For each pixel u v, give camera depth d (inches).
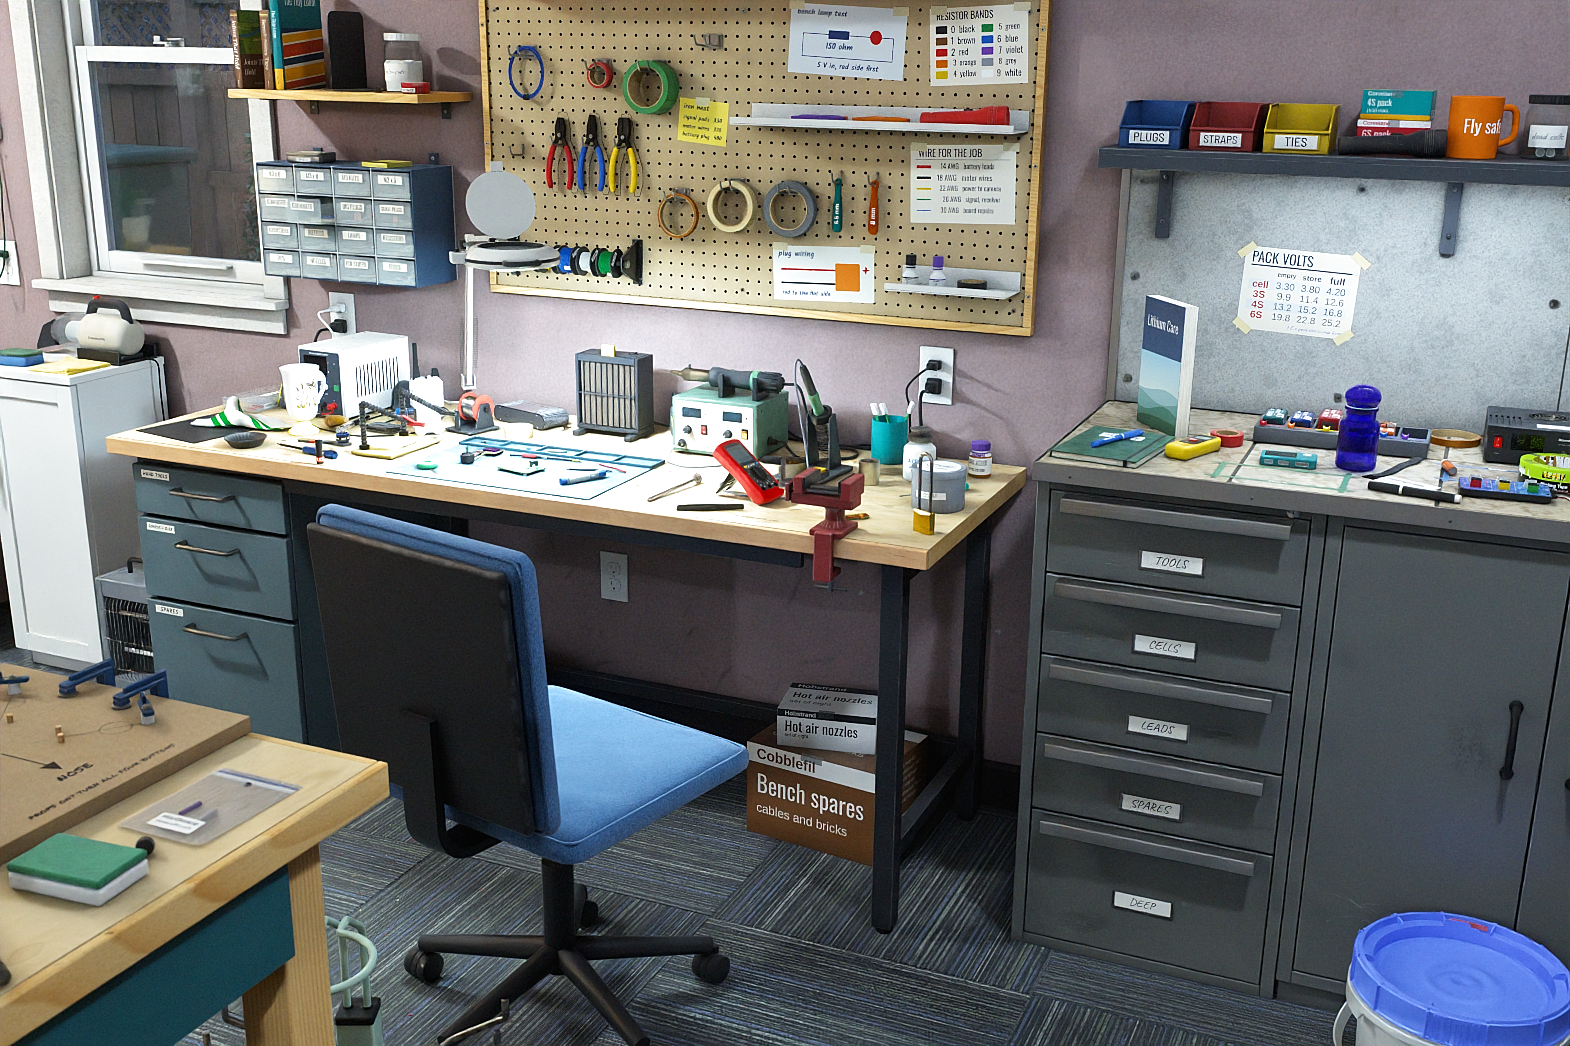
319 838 59.70
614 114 131.49
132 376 155.45
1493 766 97.80
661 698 141.14
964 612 126.99
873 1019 105.04
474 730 88.37
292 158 141.16
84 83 158.75
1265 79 111.66
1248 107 111.37
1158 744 106.18
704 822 131.27
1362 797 101.57
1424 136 101.65
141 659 153.95
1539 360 108.99
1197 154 106.10
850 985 108.80
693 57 127.39
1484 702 97.02
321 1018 63.46
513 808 88.51
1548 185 98.30
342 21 135.67
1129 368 120.43
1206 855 105.43
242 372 155.85
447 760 90.74
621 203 133.36
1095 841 108.40
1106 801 108.77
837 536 106.57
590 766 98.80
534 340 141.42
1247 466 102.91
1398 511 95.26
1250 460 104.41
